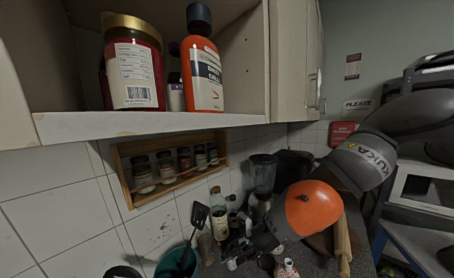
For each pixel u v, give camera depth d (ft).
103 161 0.855
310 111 1.927
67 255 0.723
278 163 2.588
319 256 1.412
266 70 0.737
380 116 1.033
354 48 2.831
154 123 0.301
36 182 0.611
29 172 0.588
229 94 0.952
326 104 3.527
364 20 2.572
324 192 0.881
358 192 0.926
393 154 0.809
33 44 0.197
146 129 0.289
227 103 0.986
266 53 0.716
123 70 0.386
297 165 2.329
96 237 0.846
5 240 0.542
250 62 0.775
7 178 0.534
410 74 1.684
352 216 1.967
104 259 0.887
